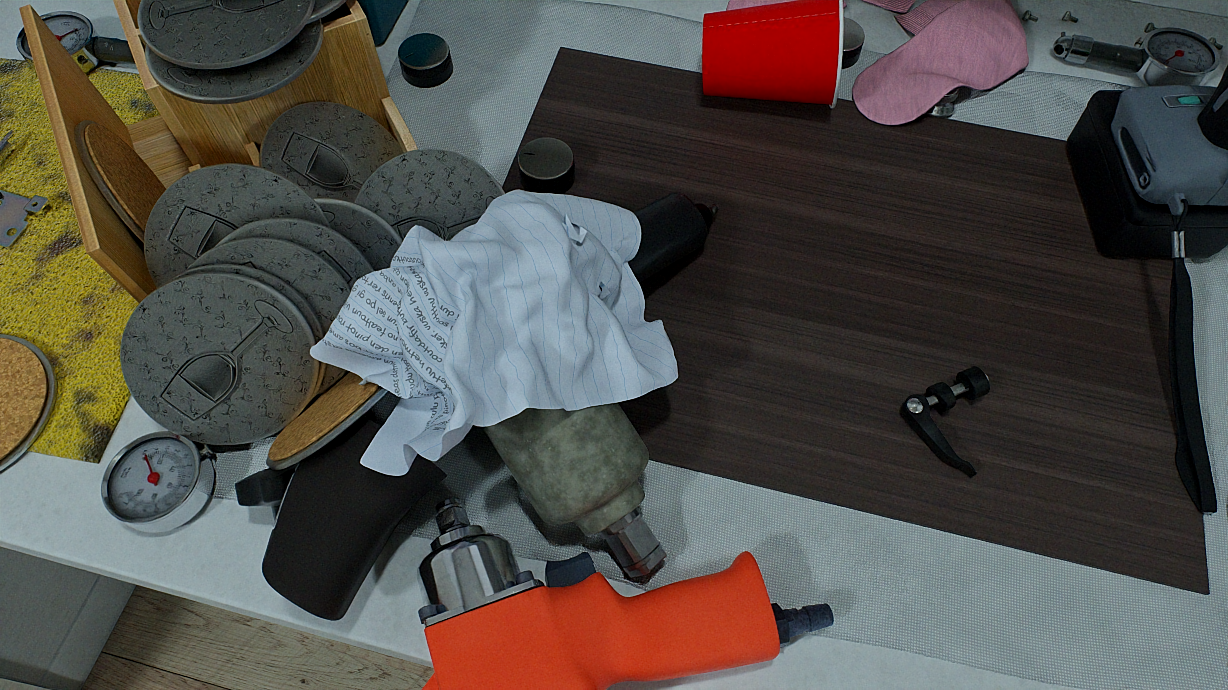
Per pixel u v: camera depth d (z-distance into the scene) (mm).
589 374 432
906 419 497
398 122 557
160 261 469
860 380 514
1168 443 494
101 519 473
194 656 1309
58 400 506
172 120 507
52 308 538
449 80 640
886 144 607
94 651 1296
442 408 431
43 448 491
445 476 438
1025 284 549
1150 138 512
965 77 634
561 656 390
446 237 523
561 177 569
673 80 637
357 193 546
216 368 466
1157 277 552
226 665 1303
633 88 633
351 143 552
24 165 596
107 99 627
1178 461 487
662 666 403
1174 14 683
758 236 566
